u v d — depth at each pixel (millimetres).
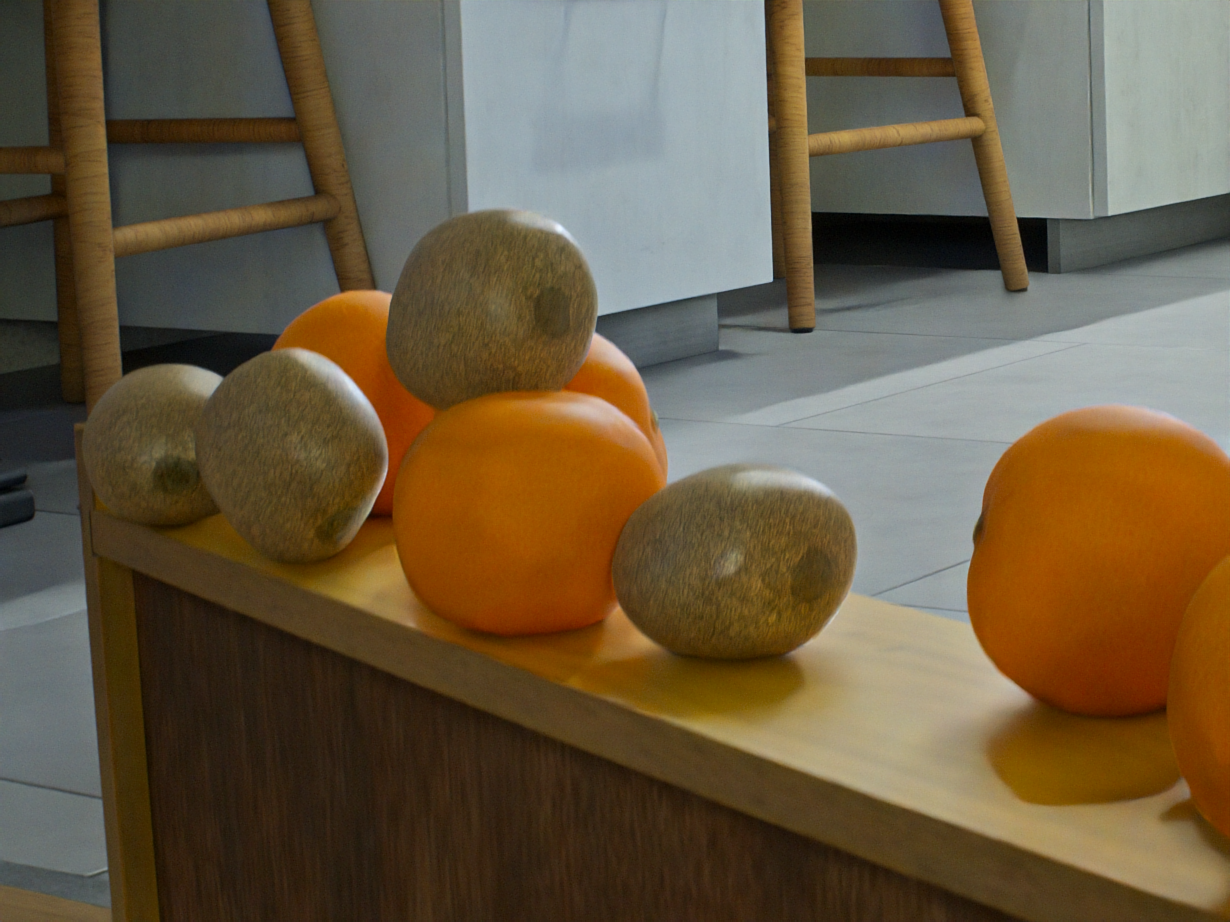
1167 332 2825
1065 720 580
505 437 646
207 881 815
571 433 649
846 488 2074
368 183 2431
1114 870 486
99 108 2129
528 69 2437
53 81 2471
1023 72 3313
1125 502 564
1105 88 3267
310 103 2380
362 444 735
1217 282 3210
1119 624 564
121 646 834
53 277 2634
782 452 2226
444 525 645
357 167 2435
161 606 819
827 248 3668
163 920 845
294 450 729
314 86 2379
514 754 661
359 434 735
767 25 3264
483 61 2389
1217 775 457
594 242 2522
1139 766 546
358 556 754
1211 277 3257
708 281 2663
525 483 642
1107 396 2449
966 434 2284
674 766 587
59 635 1677
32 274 2648
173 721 821
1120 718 580
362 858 731
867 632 659
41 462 2264
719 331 2922
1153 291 3145
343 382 744
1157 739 564
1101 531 563
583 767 637
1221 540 569
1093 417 580
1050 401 2432
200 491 787
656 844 616
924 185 3395
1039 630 569
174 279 2557
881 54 3402
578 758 638
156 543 790
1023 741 566
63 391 2560
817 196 3470
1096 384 2515
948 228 3873
